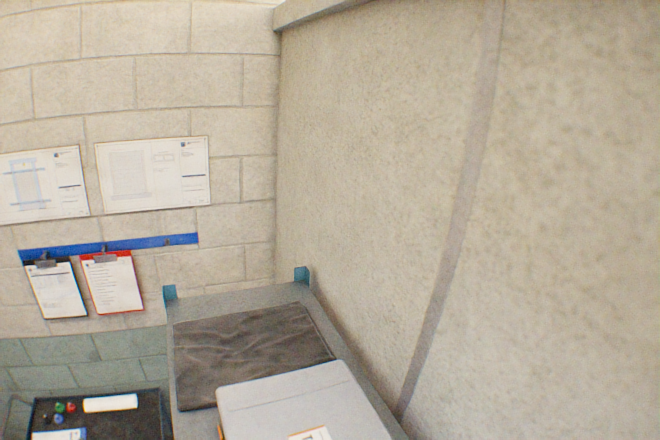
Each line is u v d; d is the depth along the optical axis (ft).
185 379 2.147
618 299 0.832
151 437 4.068
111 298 4.151
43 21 2.661
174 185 4.061
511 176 1.234
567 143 0.985
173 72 3.553
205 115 3.909
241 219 4.642
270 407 1.692
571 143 0.970
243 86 3.954
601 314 0.888
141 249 4.202
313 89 3.079
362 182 2.393
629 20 0.679
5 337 3.679
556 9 0.912
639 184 0.757
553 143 1.038
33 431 3.457
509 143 1.224
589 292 0.936
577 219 0.977
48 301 3.752
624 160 0.797
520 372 1.211
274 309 3.005
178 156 3.945
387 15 1.864
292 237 4.135
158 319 4.698
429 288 1.787
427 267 1.793
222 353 2.432
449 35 1.434
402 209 1.972
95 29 2.979
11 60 2.645
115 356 4.620
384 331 2.272
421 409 1.890
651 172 0.715
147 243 4.195
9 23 2.460
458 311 1.577
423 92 1.677
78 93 3.171
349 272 2.723
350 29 2.305
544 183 1.093
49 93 3.013
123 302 4.249
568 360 1.000
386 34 1.905
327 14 2.596
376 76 2.072
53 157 3.279
